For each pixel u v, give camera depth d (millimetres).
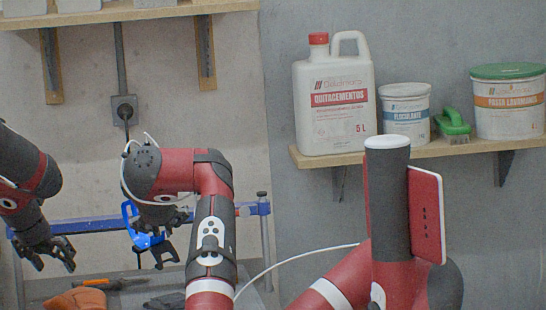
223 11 3501
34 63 3766
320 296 2904
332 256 3940
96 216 3504
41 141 3808
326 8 3807
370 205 2732
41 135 3805
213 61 3785
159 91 3812
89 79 3788
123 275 3791
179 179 2934
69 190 3840
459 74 3877
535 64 3803
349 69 3671
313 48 3695
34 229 3273
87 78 3787
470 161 3926
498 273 3996
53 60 3741
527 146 3725
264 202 3510
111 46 3777
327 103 3678
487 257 3984
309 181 3894
